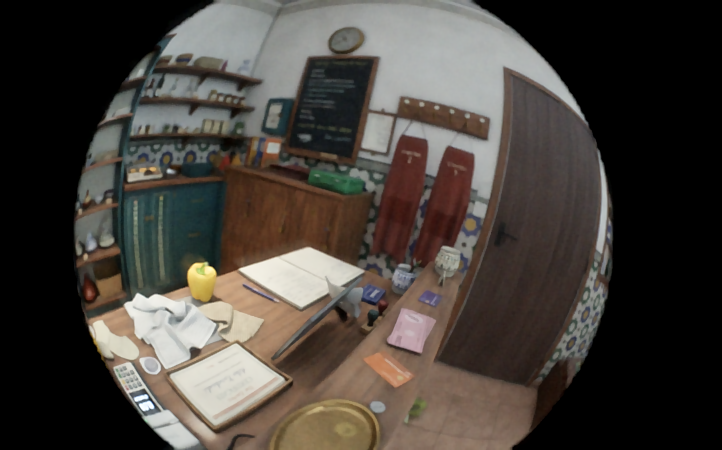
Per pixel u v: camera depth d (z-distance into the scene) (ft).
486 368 5.231
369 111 5.571
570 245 3.920
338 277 3.413
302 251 3.963
